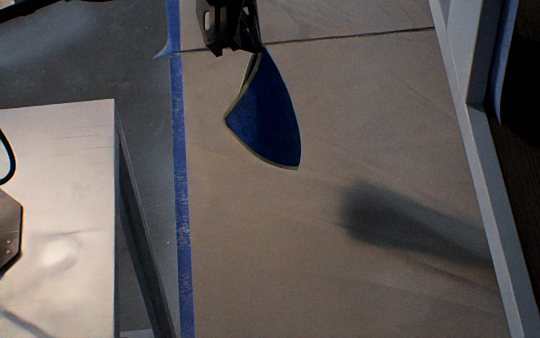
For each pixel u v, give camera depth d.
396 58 1.728
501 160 0.981
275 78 1.373
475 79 0.990
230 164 1.616
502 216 0.944
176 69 1.732
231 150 1.632
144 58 2.987
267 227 1.545
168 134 2.821
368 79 1.704
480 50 0.957
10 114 1.674
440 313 1.448
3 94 2.932
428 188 1.573
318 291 1.478
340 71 1.716
